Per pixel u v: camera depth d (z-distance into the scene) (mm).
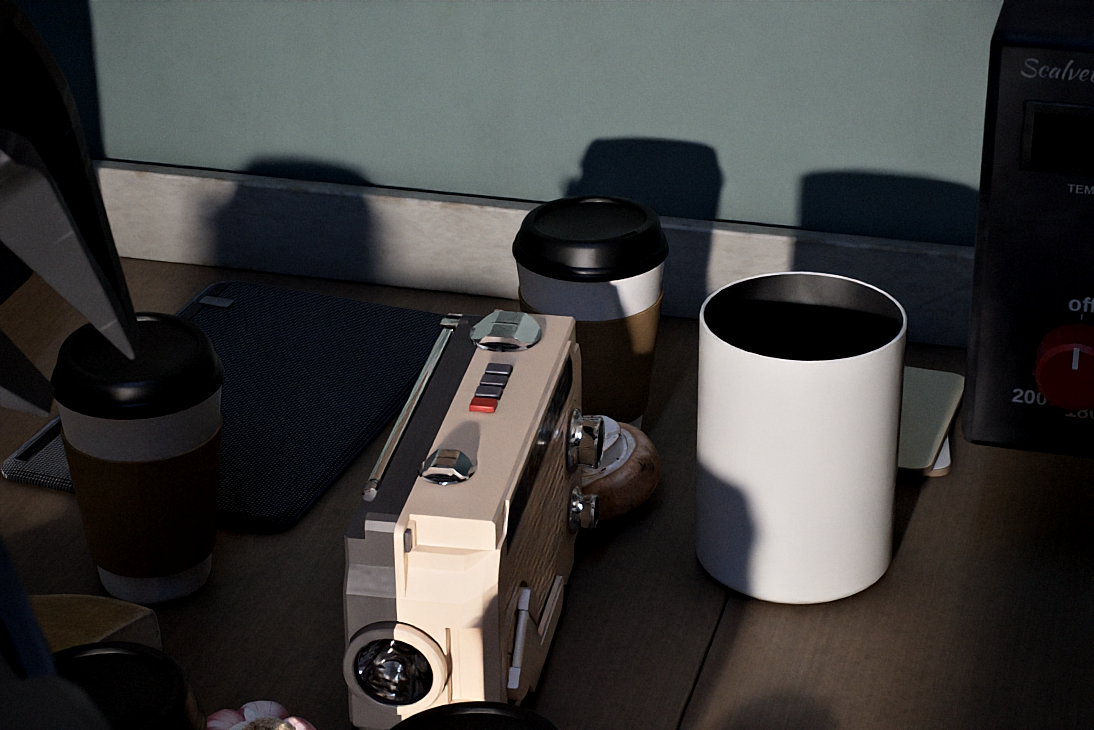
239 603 1018
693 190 1225
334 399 1158
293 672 975
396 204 1253
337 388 1168
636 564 1042
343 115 1256
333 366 1187
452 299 1263
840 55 1174
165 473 979
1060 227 921
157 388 963
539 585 964
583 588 1026
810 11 1168
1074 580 1028
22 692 268
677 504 1084
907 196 1197
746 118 1201
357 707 900
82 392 965
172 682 780
